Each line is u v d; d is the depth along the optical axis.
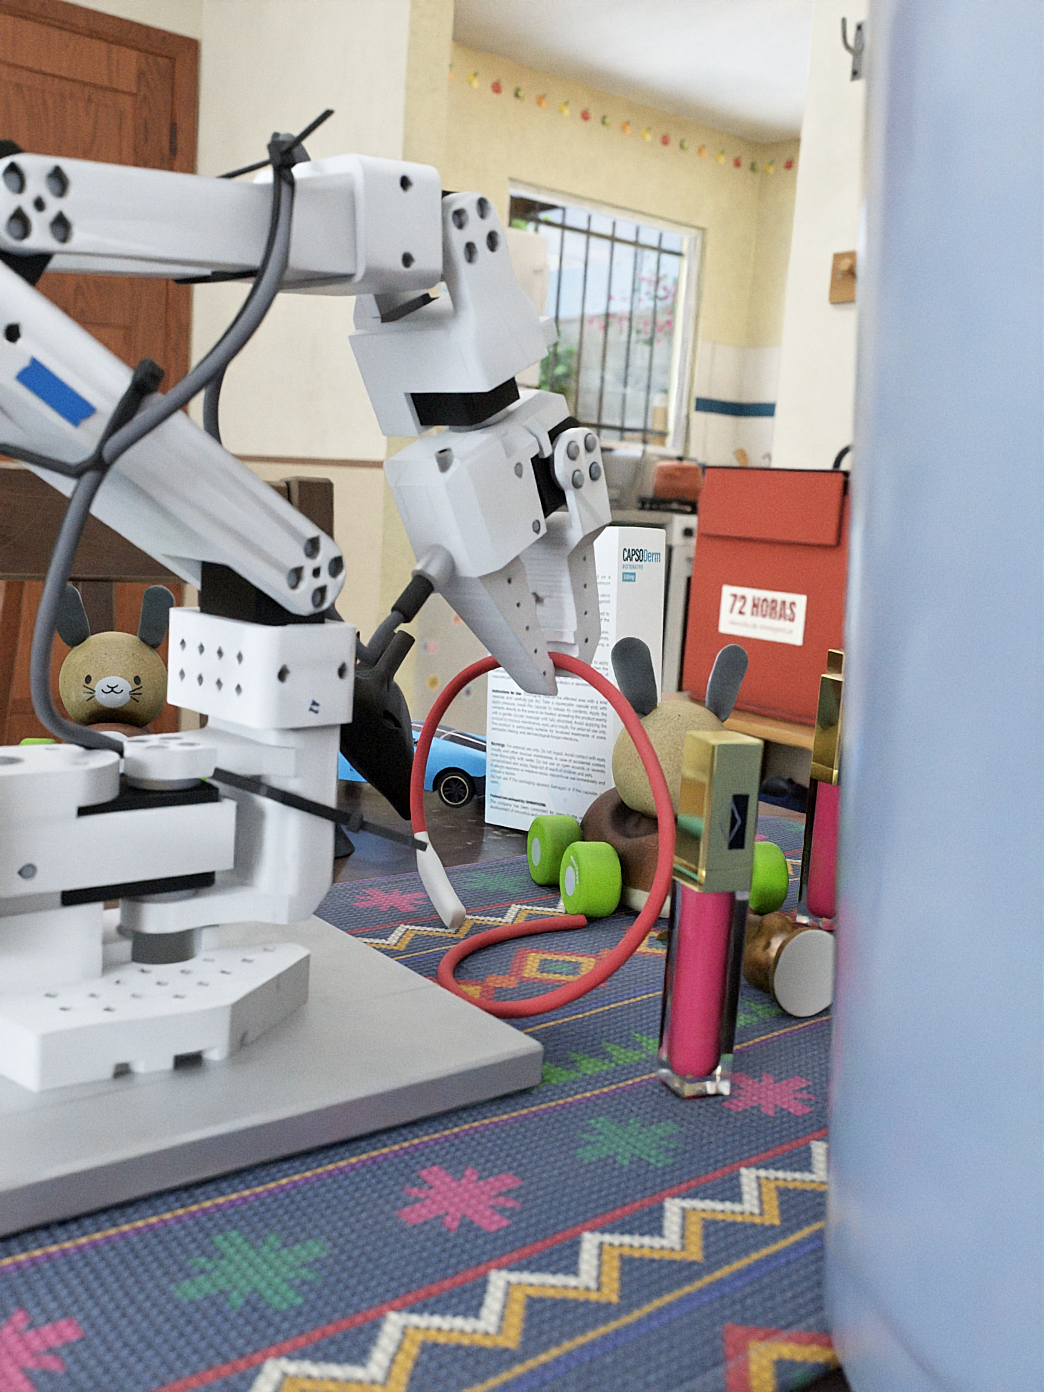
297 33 3.449
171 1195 0.312
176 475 0.339
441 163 3.181
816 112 2.192
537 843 0.576
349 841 0.623
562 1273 0.290
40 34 3.590
